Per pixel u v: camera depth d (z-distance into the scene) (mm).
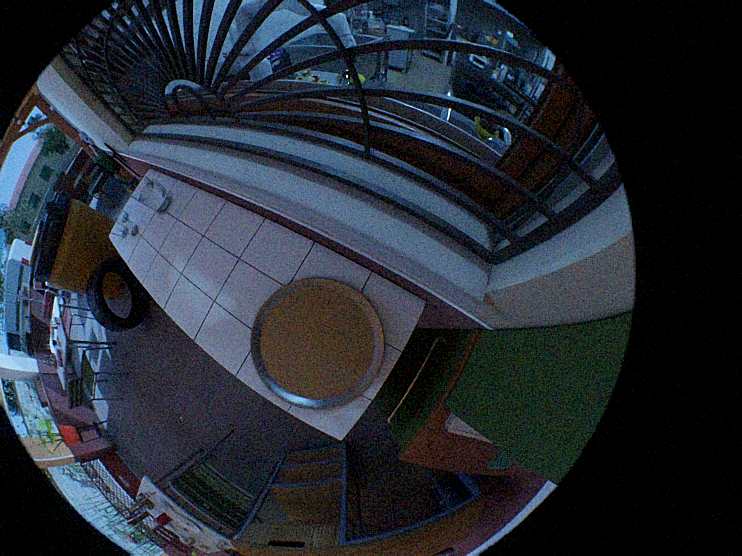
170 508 467
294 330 578
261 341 584
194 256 697
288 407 531
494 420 214
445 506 554
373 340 538
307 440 1194
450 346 577
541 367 167
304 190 403
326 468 908
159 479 655
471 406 312
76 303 1988
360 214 372
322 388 527
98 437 1038
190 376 1434
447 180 347
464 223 335
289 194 406
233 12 91
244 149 442
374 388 509
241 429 1275
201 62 193
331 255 618
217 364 1428
